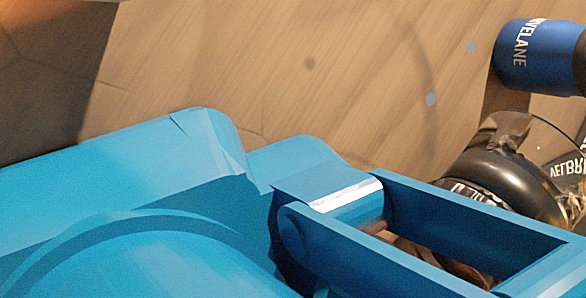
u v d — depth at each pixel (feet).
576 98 1.001
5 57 0.564
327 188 0.592
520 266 0.463
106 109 0.624
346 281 0.514
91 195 0.527
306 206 0.562
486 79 0.881
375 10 0.763
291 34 0.712
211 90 0.677
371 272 0.474
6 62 0.566
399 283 0.443
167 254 0.449
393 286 0.452
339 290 0.579
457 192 0.728
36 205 0.516
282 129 0.729
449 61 0.839
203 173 0.550
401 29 0.788
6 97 0.572
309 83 0.736
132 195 0.525
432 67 0.825
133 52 0.626
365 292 0.492
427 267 0.423
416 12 0.795
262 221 0.573
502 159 0.743
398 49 0.791
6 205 0.517
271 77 0.710
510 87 0.890
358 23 0.754
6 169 0.569
